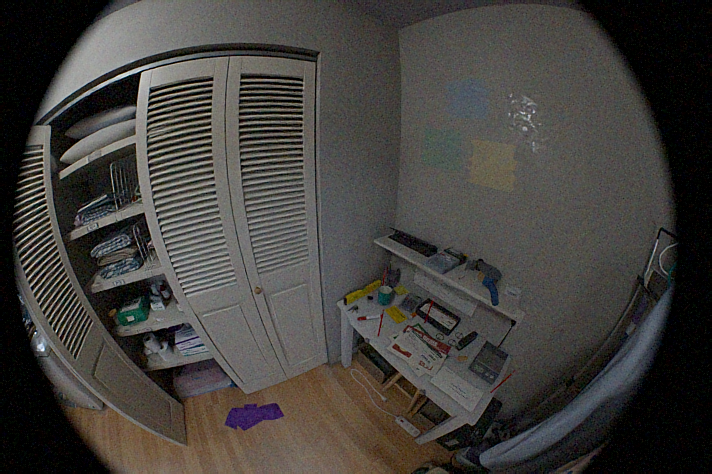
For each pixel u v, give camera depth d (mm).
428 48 619
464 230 815
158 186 465
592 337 236
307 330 1139
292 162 762
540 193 469
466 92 590
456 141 728
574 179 324
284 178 755
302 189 815
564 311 397
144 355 663
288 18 419
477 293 614
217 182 599
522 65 316
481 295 601
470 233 790
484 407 428
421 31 587
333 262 1020
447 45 534
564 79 191
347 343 1215
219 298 739
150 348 669
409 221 1101
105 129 265
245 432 732
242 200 681
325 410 1004
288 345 1091
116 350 374
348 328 1150
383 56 725
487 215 698
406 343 798
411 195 1044
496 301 520
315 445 739
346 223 980
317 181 837
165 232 533
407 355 743
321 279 1056
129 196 672
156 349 707
